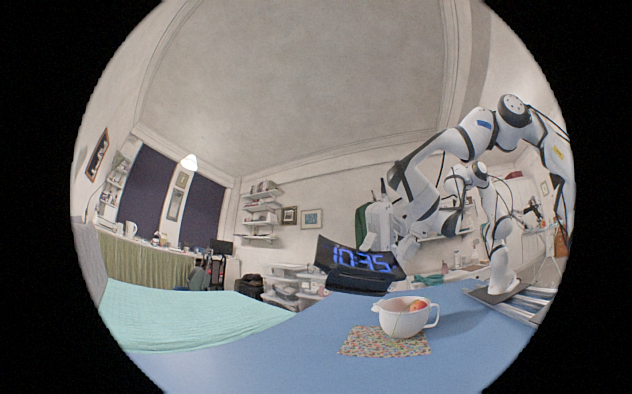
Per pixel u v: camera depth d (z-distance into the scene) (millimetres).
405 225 355
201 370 110
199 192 2549
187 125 1606
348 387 157
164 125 1432
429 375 120
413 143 1955
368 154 2213
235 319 664
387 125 1876
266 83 1295
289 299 1652
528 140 127
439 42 633
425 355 209
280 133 2078
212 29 535
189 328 367
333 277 215
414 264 1500
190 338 297
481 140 238
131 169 1197
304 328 516
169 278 1231
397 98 1435
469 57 492
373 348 328
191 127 1668
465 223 1350
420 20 497
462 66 659
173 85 918
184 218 2152
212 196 2850
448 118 1407
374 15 587
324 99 1550
